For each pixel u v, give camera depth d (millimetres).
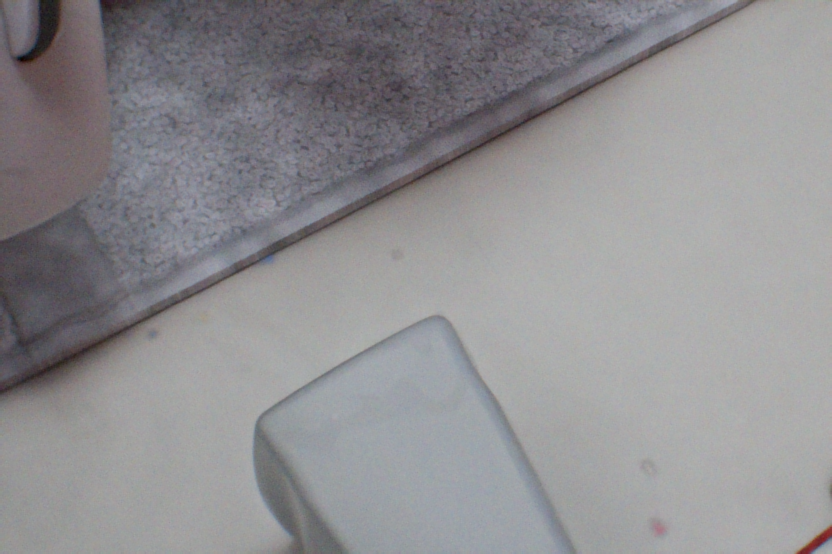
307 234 374
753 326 359
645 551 330
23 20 258
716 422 346
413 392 279
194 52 400
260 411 350
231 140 385
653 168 383
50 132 284
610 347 357
